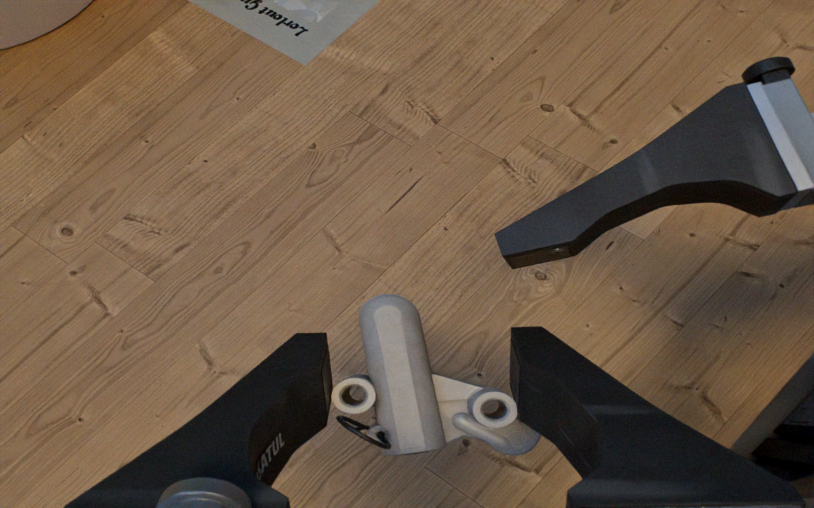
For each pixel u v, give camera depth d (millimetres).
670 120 430
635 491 135
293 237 425
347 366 398
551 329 395
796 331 385
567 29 456
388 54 461
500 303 402
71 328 418
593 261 406
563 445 179
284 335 406
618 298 398
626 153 426
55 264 432
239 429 158
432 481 375
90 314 420
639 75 442
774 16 447
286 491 379
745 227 405
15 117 468
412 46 461
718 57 441
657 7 456
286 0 480
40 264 433
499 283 406
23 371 412
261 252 424
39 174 453
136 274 426
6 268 434
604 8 459
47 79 475
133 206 440
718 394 378
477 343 396
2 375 412
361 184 433
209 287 419
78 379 408
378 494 375
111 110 464
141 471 146
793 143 191
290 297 414
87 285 426
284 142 447
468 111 443
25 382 410
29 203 447
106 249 433
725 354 384
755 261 399
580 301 399
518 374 191
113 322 417
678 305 394
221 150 448
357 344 401
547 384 179
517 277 406
